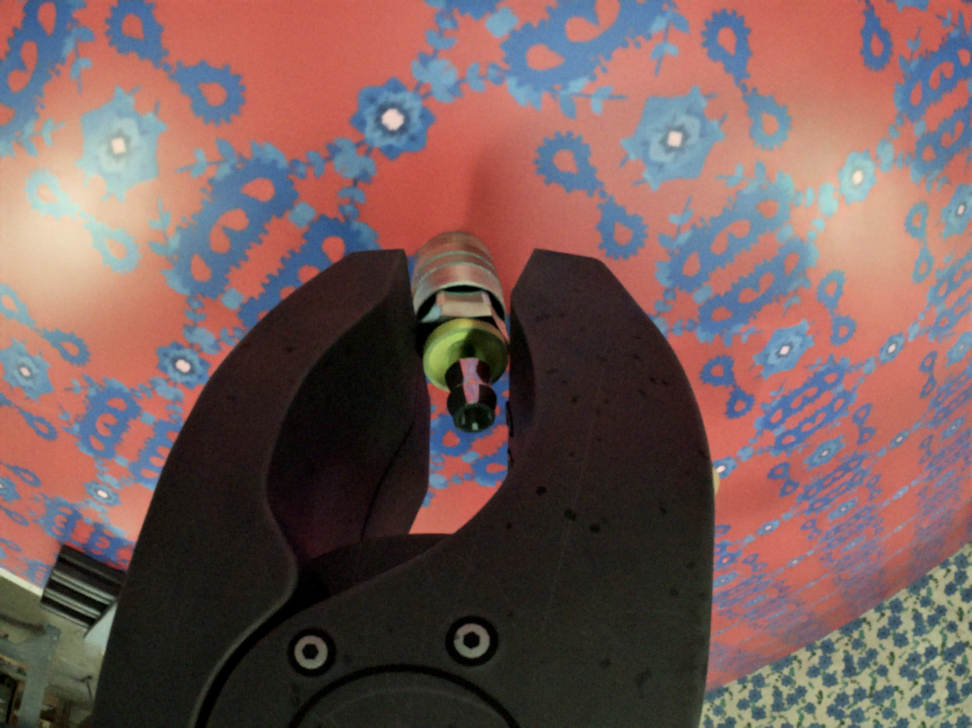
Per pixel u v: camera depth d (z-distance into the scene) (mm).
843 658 688
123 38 91
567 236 153
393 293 95
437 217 143
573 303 86
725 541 320
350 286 91
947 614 591
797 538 349
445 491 229
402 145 127
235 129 115
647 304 175
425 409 139
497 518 53
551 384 67
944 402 265
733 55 119
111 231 125
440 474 220
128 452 186
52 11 78
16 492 193
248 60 104
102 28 87
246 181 125
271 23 99
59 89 93
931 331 212
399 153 129
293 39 103
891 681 600
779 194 151
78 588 228
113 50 92
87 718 201
